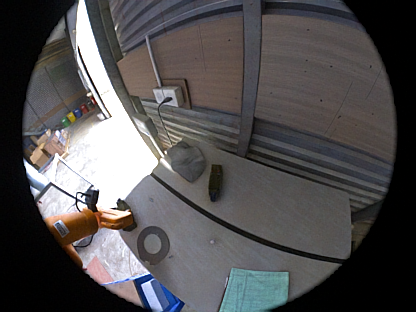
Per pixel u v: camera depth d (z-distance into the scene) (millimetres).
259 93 321
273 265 171
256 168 439
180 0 270
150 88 619
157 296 234
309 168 450
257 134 547
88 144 1932
